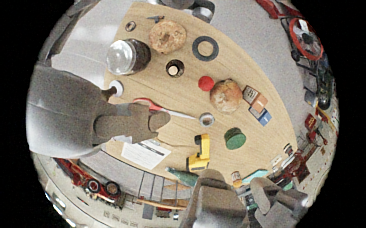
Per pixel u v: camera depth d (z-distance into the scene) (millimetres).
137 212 5173
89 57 812
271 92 251
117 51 134
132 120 55
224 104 227
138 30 175
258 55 809
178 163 485
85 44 665
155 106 292
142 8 134
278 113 296
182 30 164
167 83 263
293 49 535
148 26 171
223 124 335
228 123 332
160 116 91
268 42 664
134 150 437
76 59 756
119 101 296
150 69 241
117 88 251
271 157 508
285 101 1091
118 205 4766
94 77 1004
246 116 313
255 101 201
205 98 284
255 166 556
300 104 1054
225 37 183
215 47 196
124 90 274
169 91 276
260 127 340
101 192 3308
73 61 755
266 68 878
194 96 282
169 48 189
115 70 156
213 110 305
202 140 334
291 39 442
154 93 280
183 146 404
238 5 462
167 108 307
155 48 193
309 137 1402
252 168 570
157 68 240
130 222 3961
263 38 656
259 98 195
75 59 749
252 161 502
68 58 673
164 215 6013
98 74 987
